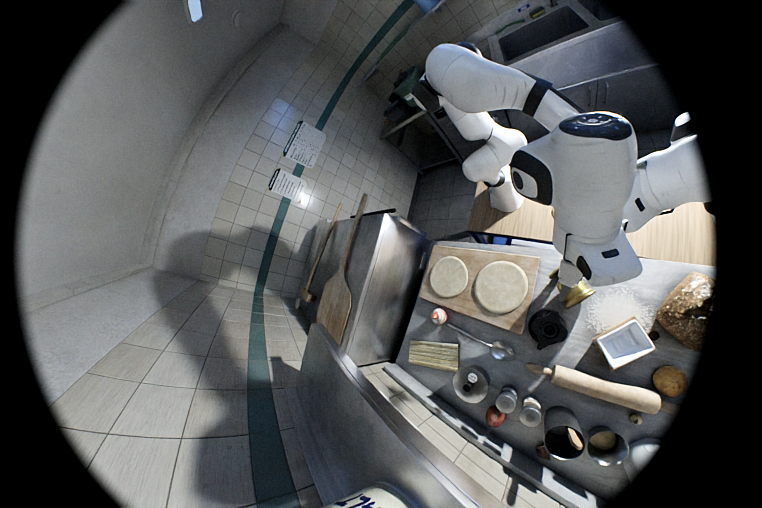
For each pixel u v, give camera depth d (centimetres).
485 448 28.1
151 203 66.3
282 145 115.5
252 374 42.5
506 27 52.2
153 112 40.2
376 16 75.1
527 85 14.9
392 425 17.2
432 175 203.0
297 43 97.9
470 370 42.8
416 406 48.4
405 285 75.6
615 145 5.6
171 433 14.6
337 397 26.8
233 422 24.5
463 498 7.2
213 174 90.2
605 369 17.9
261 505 11.2
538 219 52.9
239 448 19.5
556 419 19.5
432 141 192.8
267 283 123.8
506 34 53.1
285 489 15.2
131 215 51.8
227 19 40.4
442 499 8.0
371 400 21.7
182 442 14.5
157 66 27.8
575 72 35.5
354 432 20.5
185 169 77.9
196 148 79.3
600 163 7.2
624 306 18.3
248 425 25.7
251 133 99.8
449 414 42.6
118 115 24.3
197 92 61.5
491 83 17.5
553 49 32.7
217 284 100.8
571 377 22.1
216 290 90.6
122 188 40.8
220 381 33.8
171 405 19.5
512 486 16.1
